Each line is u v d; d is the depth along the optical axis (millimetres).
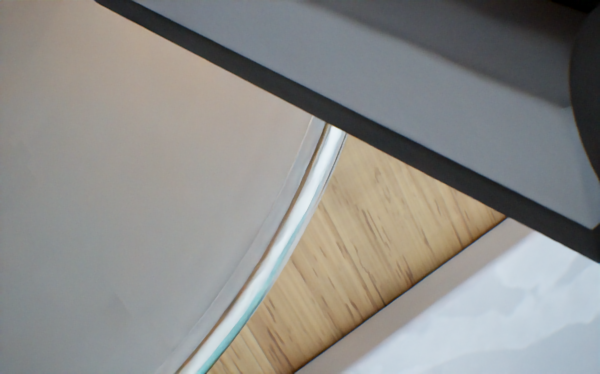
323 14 51
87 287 204
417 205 483
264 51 58
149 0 64
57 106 237
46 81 244
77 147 226
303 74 56
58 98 238
